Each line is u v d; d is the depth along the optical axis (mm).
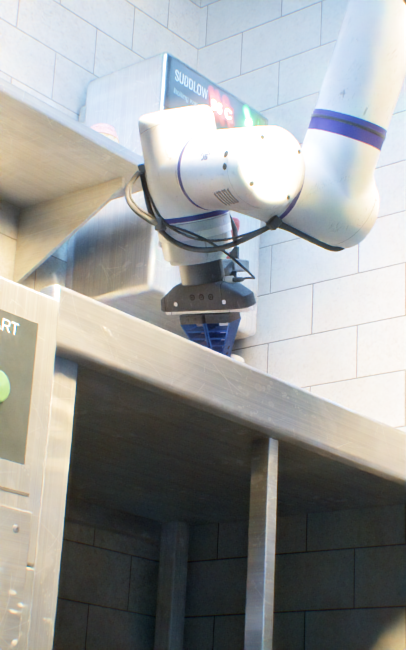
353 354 2457
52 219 2382
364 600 2300
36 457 1396
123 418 1873
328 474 2127
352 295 2496
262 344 2601
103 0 2734
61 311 1482
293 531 2432
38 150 2221
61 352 1486
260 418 1727
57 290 1484
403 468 1971
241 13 2898
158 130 1749
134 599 2512
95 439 1991
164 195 1769
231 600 2477
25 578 1358
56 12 2620
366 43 1730
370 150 1746
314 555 2389
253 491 1778
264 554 1739
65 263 2520
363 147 1739
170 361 1609
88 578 2431
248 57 2847
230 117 2586
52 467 1468
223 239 1741
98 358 1516
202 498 2344
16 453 1375
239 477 2178
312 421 1815
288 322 2575
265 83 2794
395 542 2293
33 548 1373
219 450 2017
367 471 1942
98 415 1864
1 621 1322
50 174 2305
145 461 2106
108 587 2466
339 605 2329
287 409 1775
